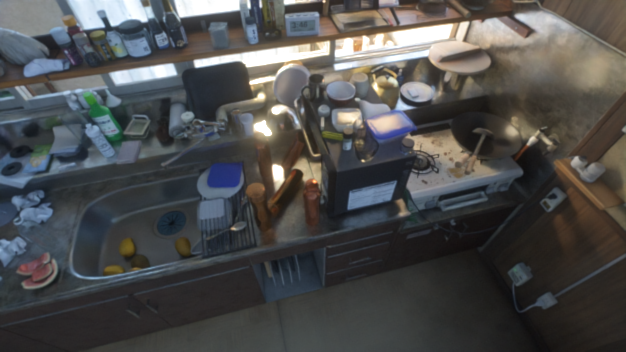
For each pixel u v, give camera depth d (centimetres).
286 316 198.6
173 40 132.9
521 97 163.1
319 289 209.2
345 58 187.2
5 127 157.0
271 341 189.6
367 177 128.7
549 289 170.2
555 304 168.2
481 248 220.9
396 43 280.4
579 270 150.5
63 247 138.2
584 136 135.2
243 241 139.5
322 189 141.4
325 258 169.6
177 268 131.2
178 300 160.9
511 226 187.9
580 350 158.5
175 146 161.6
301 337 190.8
